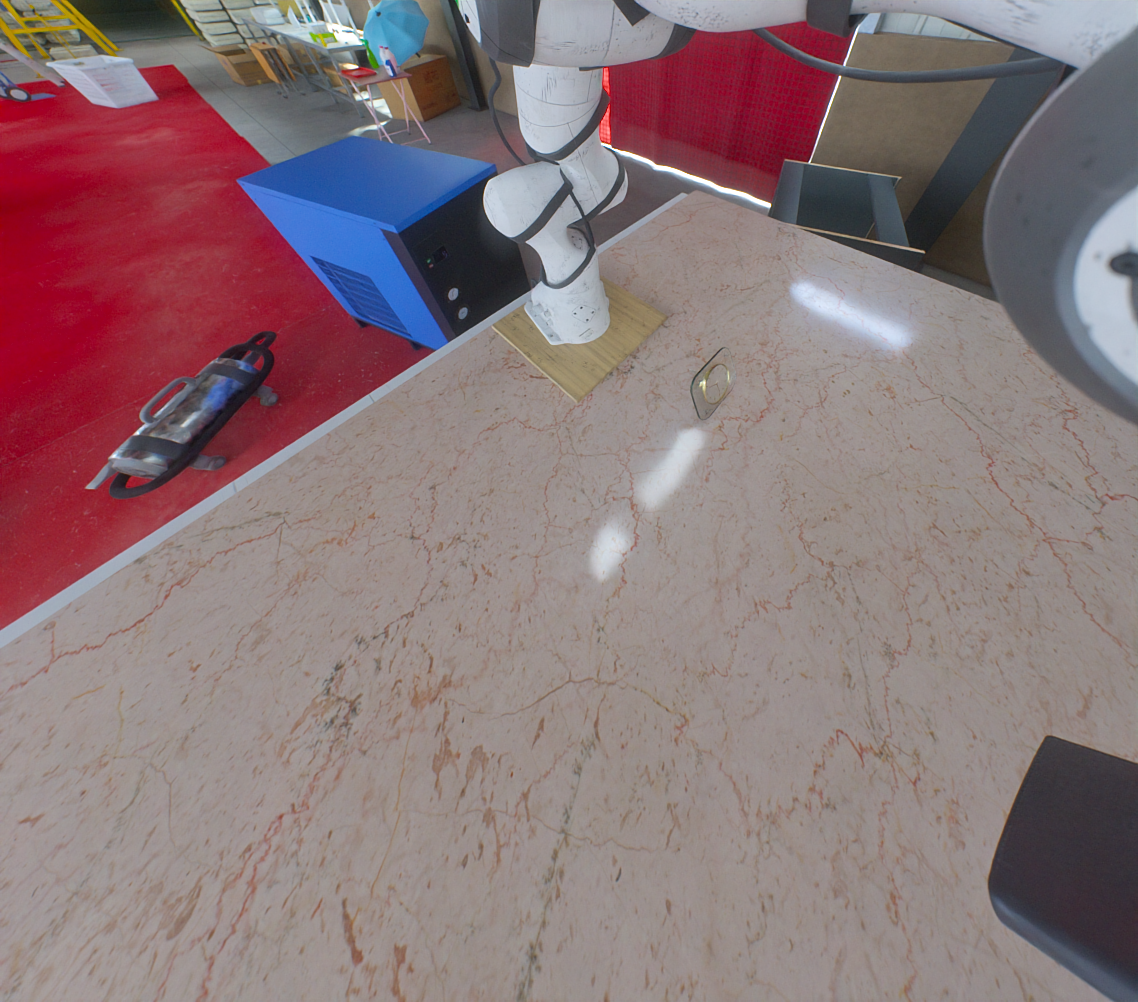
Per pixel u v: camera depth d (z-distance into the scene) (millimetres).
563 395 710
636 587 494
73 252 2516
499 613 475
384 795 372
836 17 158
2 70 6566
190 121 4510
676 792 373
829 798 370
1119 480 593
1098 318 62
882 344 801
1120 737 399
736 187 3075
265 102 5093
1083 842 163
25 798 371
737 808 366
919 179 2180
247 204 2998
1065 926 144
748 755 390
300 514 560
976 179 1887
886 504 568
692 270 990
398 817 363
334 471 606
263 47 4834
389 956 312
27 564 1224
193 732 403
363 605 481
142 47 8200
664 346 798
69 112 4780
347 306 1854
